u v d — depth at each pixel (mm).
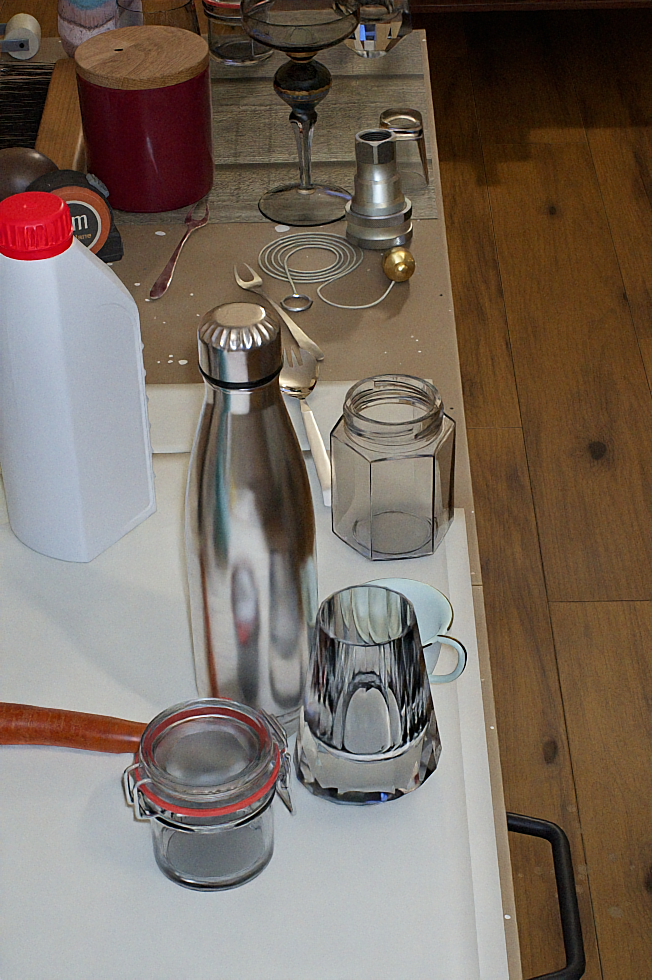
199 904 995
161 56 1577
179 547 1242
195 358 1431
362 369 1413
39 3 3997
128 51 1587
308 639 1055
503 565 2429
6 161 1578
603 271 3031
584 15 3879
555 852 1047
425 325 1462
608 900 1974
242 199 1636
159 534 1254
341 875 1009
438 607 1105
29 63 1882
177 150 1589
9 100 1798
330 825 1038
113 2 1820
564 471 2592
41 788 1066
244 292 1509
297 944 972
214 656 1051
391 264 1502
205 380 972
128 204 1612
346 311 1482
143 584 1212
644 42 3762
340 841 1029
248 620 1027
